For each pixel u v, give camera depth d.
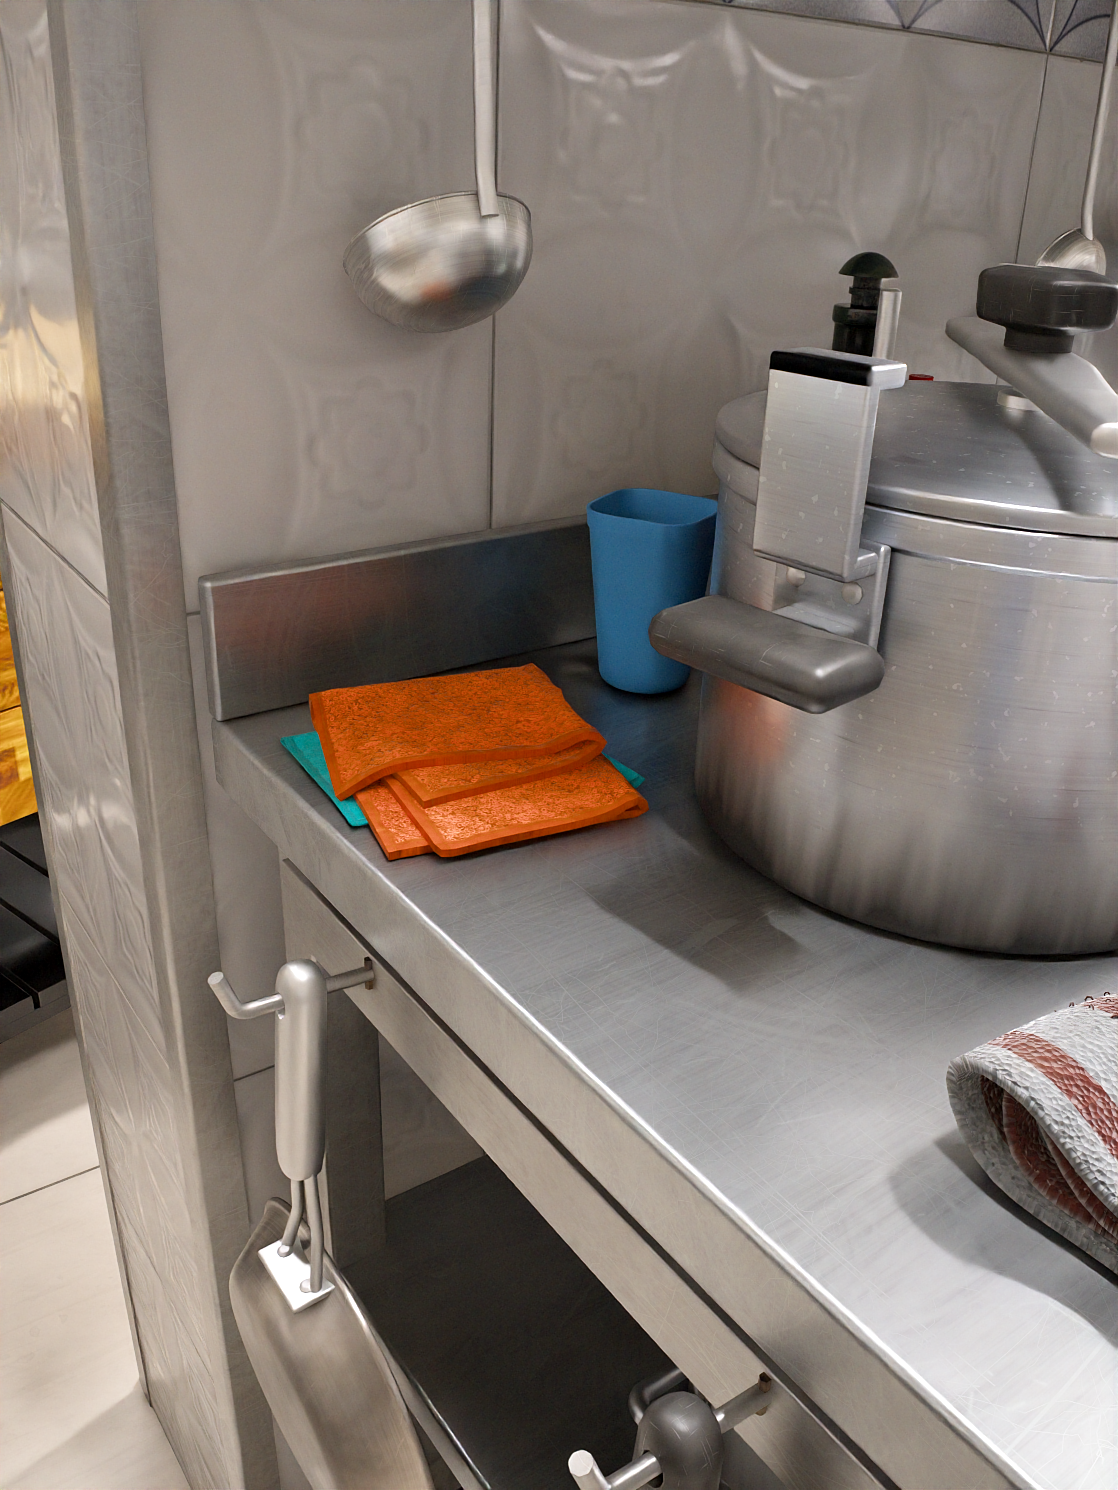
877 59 0.752
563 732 0.576
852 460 0.391
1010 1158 0.360
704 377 0.766
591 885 0.504
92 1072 1.009
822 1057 0.412
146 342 0.565
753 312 0.770
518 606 0.712
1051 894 0.451
